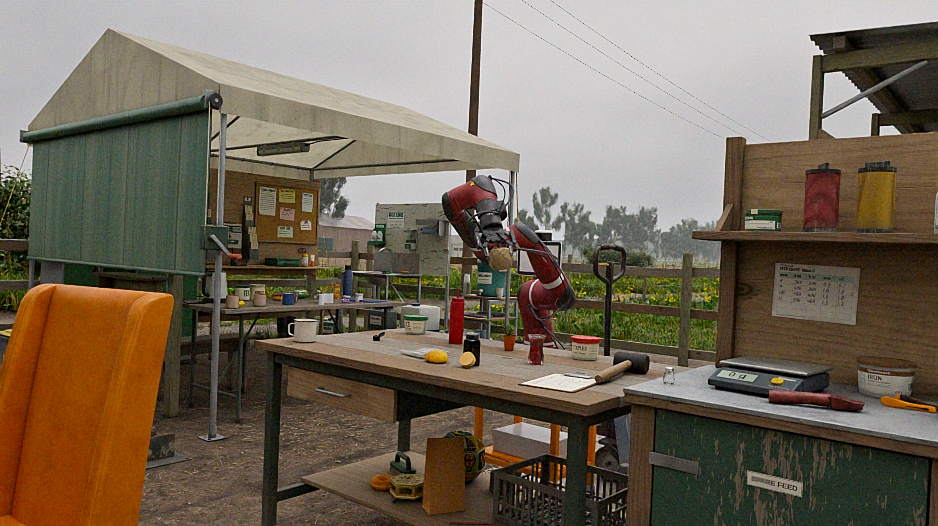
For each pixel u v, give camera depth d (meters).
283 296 4.818
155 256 4.462
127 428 1.518
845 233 1.666
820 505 1.397
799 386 1.578
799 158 1.914
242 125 6.740
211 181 7.019
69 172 5.347
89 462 1.555
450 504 2.400
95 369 1.592
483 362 2.263
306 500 3.164
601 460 3.637
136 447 1.541
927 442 1.266
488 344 2.716
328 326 8.220
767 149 1.968
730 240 1.912
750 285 1.993
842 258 1.844
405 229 8.146
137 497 1.549
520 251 3.314
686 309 6.163
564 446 3.175
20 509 1.622
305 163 7.990
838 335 1.848
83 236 5.157
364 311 8.926
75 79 5.281
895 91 3.737
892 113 3.984
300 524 2.888
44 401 1.643
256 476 3.466
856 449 1.357
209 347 5.222
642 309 6.505
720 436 1.525
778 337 1.943
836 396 1.520
